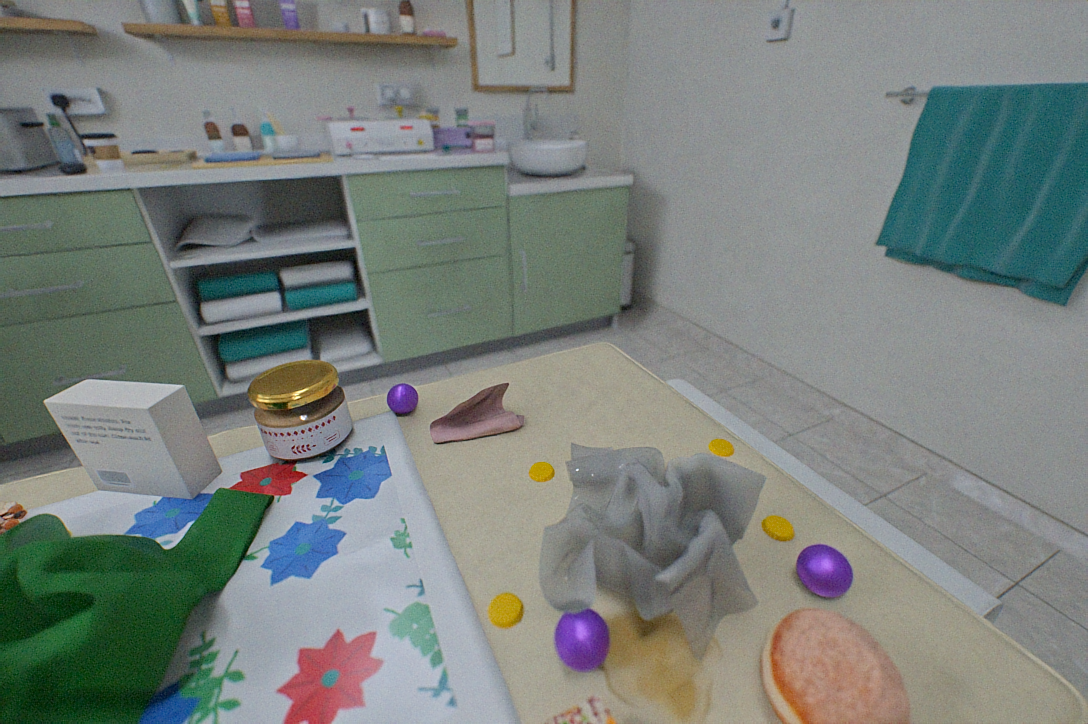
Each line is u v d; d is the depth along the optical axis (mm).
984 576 1188
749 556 444
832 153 1576
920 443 1523
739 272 2045
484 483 532
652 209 2482
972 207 1193
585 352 810
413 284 1889
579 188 2012
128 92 1665
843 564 391
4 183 1266
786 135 1710
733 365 2147
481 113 2204
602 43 2307
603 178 2041
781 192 1778
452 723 325
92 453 497
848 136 1518
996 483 1359
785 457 671
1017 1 1111
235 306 1694
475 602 405
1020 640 1047
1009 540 1284
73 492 526
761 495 513
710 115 2002
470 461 565
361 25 1869
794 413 1814
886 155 1431
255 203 1959
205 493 519
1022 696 338
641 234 2614
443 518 488
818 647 311
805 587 416
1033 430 1257
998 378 1301
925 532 1310
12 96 1552
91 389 489
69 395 479
